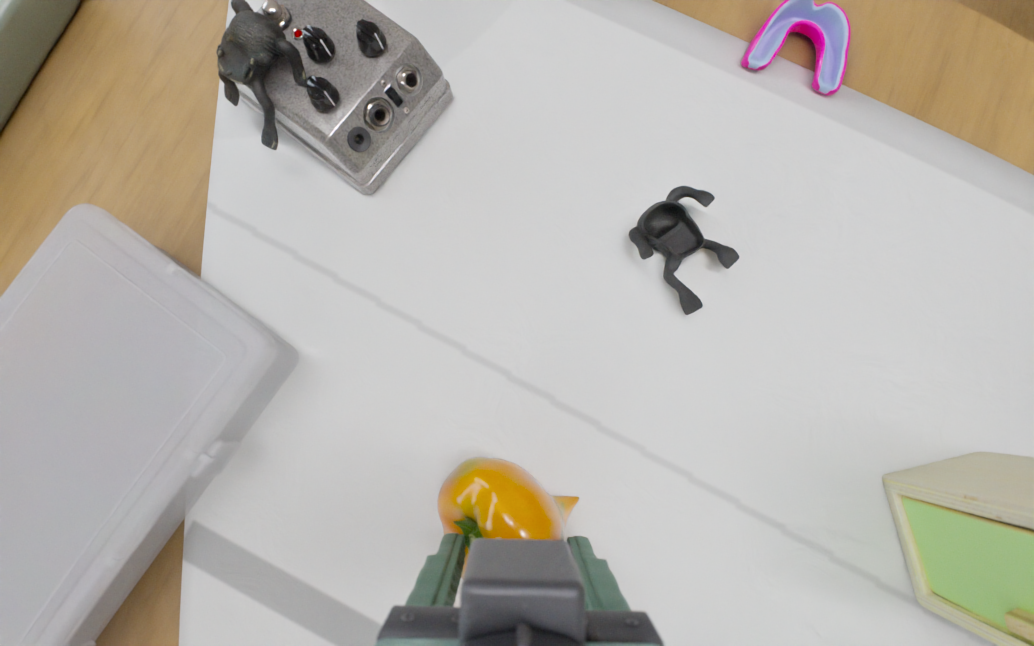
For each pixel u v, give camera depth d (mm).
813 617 295
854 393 309
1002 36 335
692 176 327
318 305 323
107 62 347
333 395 316
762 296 317
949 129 328
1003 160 323
